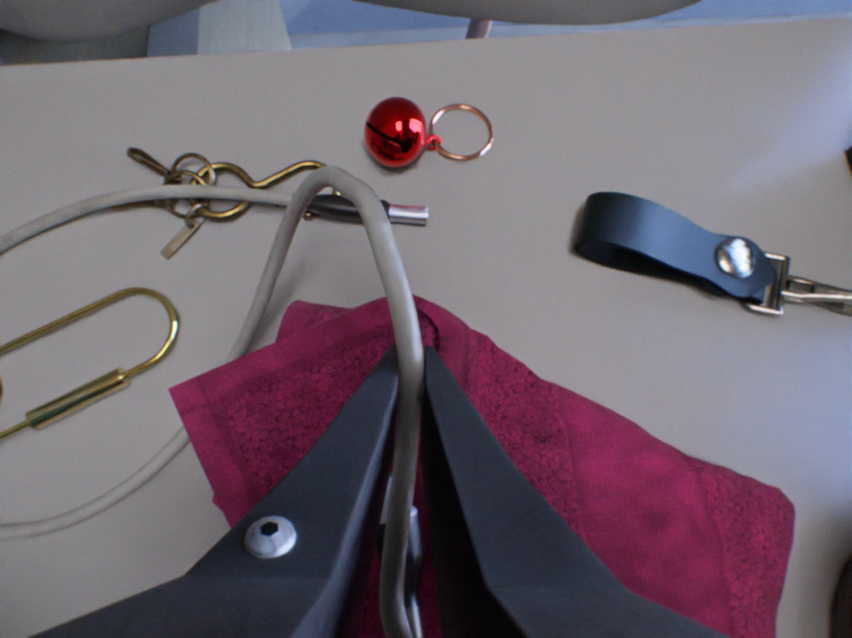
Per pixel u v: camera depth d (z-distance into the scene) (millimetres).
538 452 179
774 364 211
